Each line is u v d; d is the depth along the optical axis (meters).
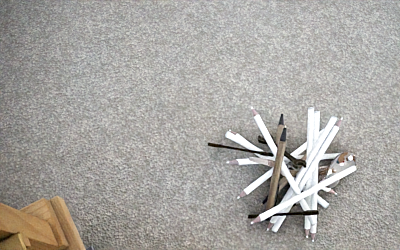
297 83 0.668
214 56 0.681
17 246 0.366
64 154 0.632
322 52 0.684
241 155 0.634
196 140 0.640
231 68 0.675
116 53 0.681
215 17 0.702
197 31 0.694
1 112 0.651
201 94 0.662
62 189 0.617
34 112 0.651
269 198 0.586
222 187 0.620
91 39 0.688
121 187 0.619
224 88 0.665
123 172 0.625
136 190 0.617
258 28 0.696
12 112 0.651
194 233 0.600
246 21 0.700
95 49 0.683
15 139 0.639
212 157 0.633
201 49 0.684
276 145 0.612
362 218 0.608
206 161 0.631
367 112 0.655
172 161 0.630
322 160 0.632
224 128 0.646
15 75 0.669
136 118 0.650
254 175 0.625
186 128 0.645
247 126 0.647
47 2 0.708
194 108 0.655
